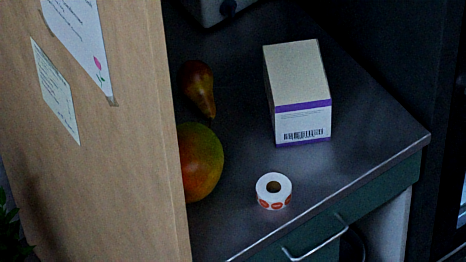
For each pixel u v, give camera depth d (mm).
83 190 2520
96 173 2364
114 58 1922
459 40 2255
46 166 2701
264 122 2424
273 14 2585
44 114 2484
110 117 2099
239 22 2576
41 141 2623
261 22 2574
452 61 2287
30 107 2556
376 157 2366
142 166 2081
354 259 2914
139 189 2166
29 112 2586
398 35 2335
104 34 1906
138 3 1711
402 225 2665
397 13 2299
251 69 2503
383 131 2400
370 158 2365
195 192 2257
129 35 1809
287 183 2307
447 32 2210
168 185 2009
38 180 2843
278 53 2365
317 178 2343
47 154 2636
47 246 3143
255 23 2573
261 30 2561
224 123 2427
